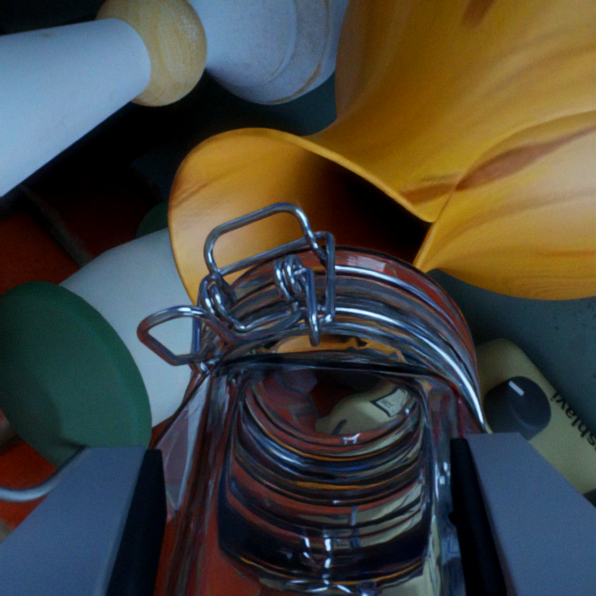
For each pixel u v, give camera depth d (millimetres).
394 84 416
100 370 507
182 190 393
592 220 437
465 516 133
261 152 389
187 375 548
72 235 699
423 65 418
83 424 517
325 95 622
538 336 606
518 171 414
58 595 115
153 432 652
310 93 627
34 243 683
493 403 558
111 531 127
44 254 682
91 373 508
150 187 730
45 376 513
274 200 417
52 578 118
